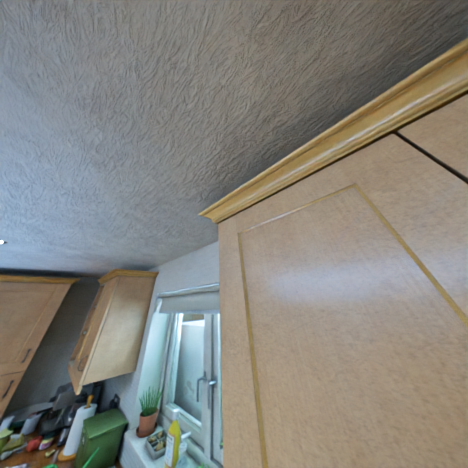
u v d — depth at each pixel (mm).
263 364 305
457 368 169
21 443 1118
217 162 507
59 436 1129
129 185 585
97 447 895
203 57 291
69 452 1013
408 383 186
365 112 305
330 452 207
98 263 1554
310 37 274
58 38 263
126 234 972
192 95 342
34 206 676
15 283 1542
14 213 717
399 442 176
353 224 289
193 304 1135
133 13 244
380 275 238
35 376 1563
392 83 338
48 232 903
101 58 286
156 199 668
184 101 352
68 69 297
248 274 415
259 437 260
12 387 1284
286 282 335
